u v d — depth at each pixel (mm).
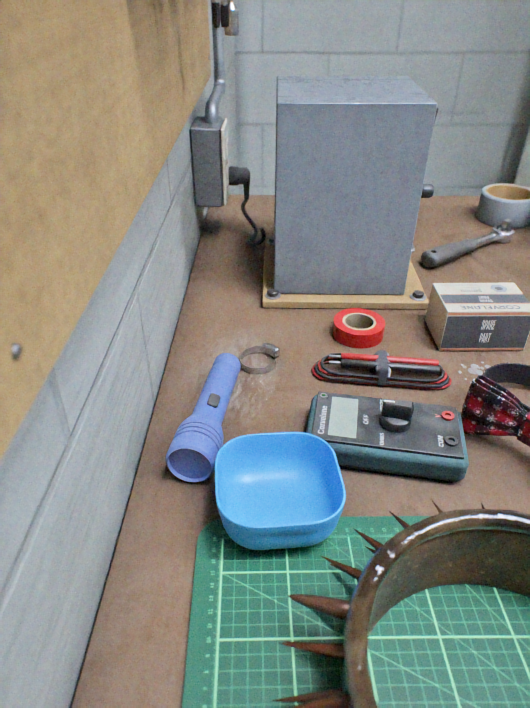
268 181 1943
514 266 847
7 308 220
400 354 659
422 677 362
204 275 823
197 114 898
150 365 571
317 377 620
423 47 1702
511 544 384
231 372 587
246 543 415
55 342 268
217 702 350
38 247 248
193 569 428
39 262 249
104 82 342
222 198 871
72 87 288
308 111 619
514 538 380
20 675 285
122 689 359
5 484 263
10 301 222
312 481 484
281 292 750
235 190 1808
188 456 482
